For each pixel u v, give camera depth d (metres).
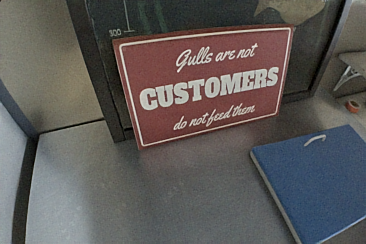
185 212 0.373
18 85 0.380
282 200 0.367
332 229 0.328
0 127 0.372
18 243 0.333
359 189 0.380
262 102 0.511
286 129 0.525
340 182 0.392
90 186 0.399
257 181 0.421
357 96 0.896
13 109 0.414
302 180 0.395
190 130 0.481
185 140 0.488
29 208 0.357
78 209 0.366
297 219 0.341
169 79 0.398
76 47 0.374
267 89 0.495
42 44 0.345
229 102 0.477
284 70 0.482
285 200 0.366
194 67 0.403
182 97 0.429
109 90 0.378
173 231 0.350
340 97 0.882
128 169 0.429
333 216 0.344
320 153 0.441
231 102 0.479
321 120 0.554
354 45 0.647
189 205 0.382
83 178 0.410
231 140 0.493
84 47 0.311
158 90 0.403
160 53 0.367
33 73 0.376
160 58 0.371
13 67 0.350
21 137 0.450
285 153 0.439
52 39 0.346
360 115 0.803
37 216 0.349
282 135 0.510
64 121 0.489
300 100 0.610
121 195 0.390
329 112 0.579
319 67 0.540
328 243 0.336
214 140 0.492
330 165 0.420
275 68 0.470
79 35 0.296
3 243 0.285
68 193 0.385
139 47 0.349
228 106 0.482
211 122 0.490
